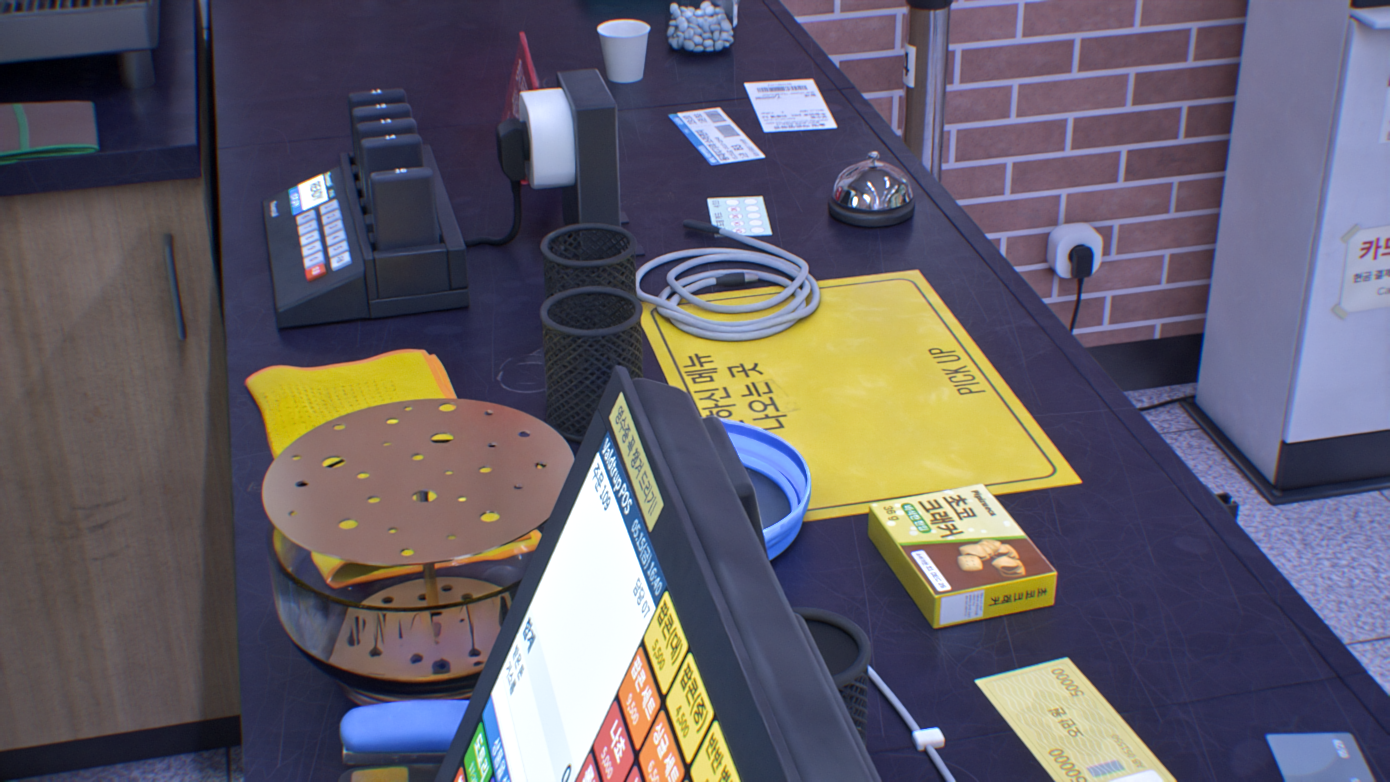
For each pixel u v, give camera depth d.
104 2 2.151
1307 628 1.291
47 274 2.137
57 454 2.245
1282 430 3.045
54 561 2.311
